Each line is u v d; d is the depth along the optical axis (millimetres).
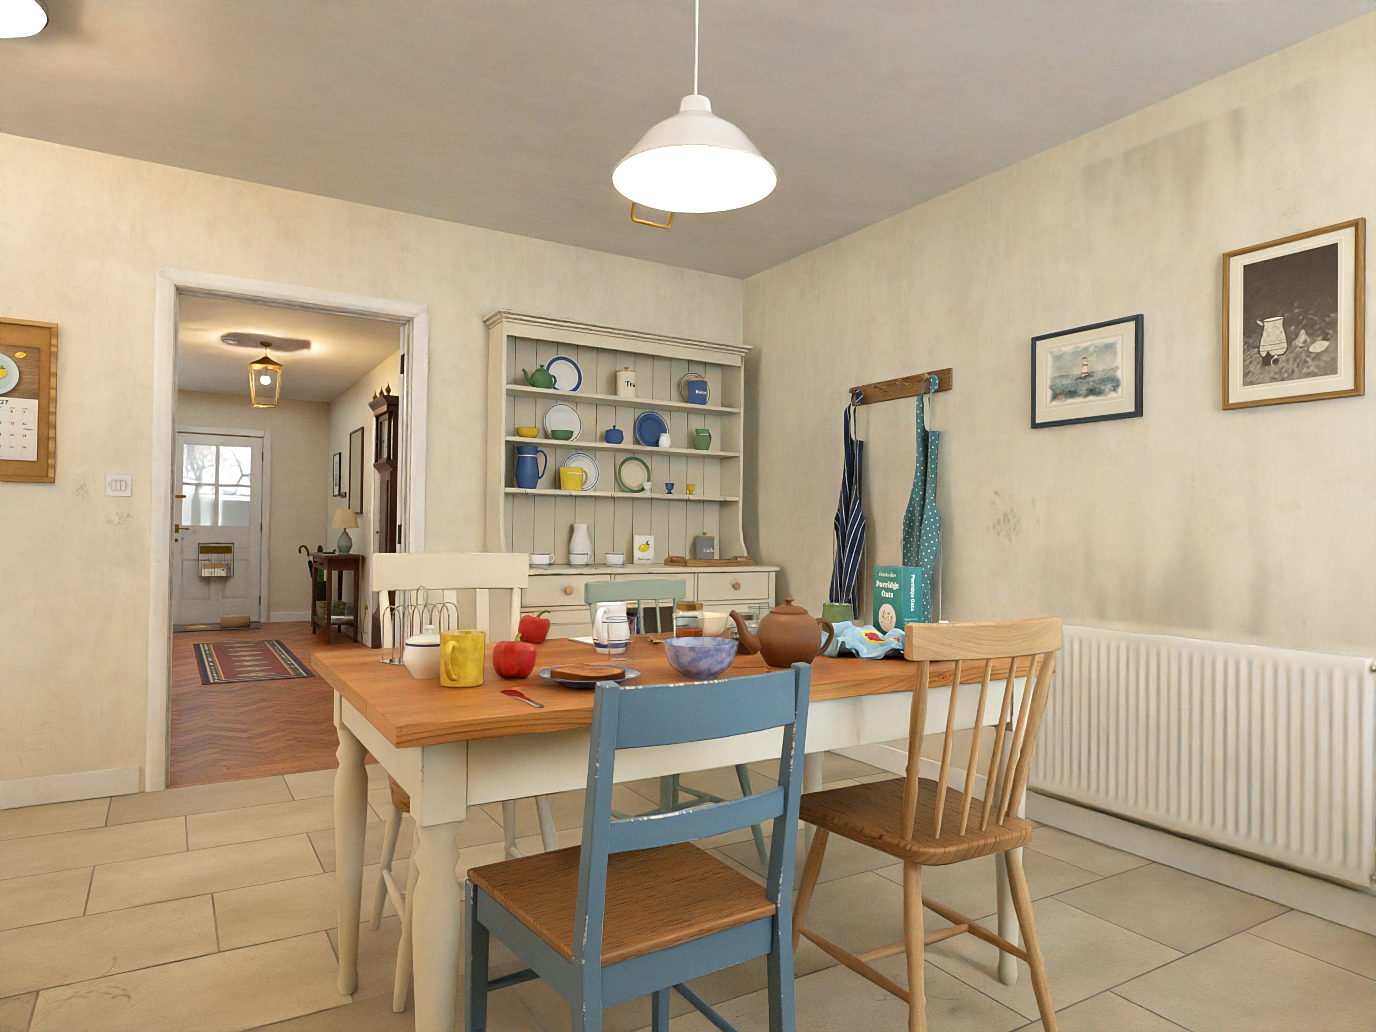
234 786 3472
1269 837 2454
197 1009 1865
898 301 3835
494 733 1320
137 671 3379
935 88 2767
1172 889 2572
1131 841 2855
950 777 3515
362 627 7983
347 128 3097
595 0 2332
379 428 6432
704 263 4593
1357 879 2270
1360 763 2271
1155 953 2173
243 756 3928
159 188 3421
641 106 2909
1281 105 2522
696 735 1230
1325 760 2340
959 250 3543
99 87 2830
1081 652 2965
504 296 4154
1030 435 3236
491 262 4121
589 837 1176
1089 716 2937
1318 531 2422
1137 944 2220
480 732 1308
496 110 2950
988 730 3378
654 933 1280
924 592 3444
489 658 1910
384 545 6242
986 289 3423
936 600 3617
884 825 1763
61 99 2913
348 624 7902
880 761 3859
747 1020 1850
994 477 3374
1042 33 2458
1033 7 2338
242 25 2470
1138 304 2884
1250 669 2504
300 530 9676
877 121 2993
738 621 1840
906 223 3802
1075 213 3091
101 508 3320
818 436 4291
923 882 2600
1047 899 2489
